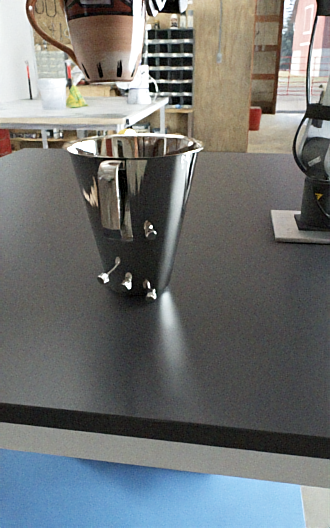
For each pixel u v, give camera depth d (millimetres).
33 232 824
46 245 765
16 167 1346
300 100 15006
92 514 999
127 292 589
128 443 418
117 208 474
